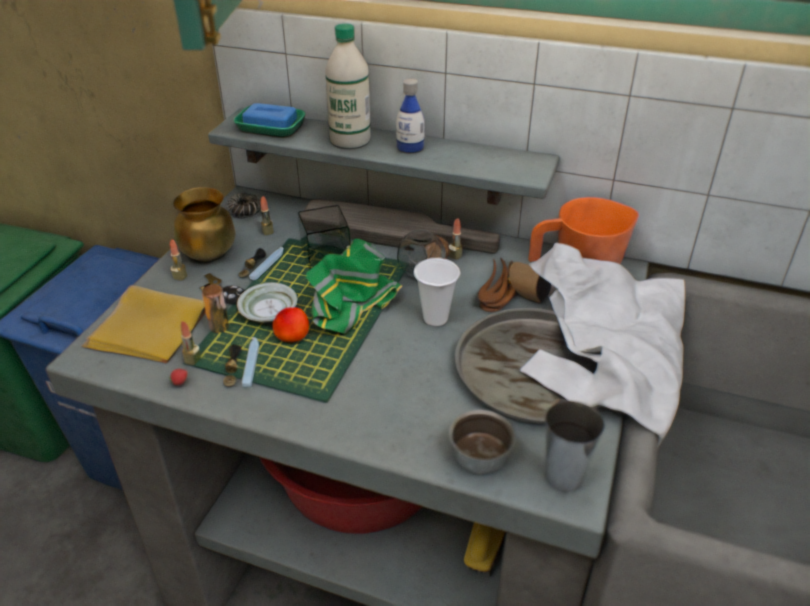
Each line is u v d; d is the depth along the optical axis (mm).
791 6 1055
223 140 1359
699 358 1337
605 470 966
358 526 1376
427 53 1246
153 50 1466
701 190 1211
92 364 1149
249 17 1328
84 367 1145
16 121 1724
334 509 1333
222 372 1123
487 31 1204
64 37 1528
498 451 994
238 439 1064
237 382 1110
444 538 1393
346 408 1064
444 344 1165
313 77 1352
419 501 993
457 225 1306
